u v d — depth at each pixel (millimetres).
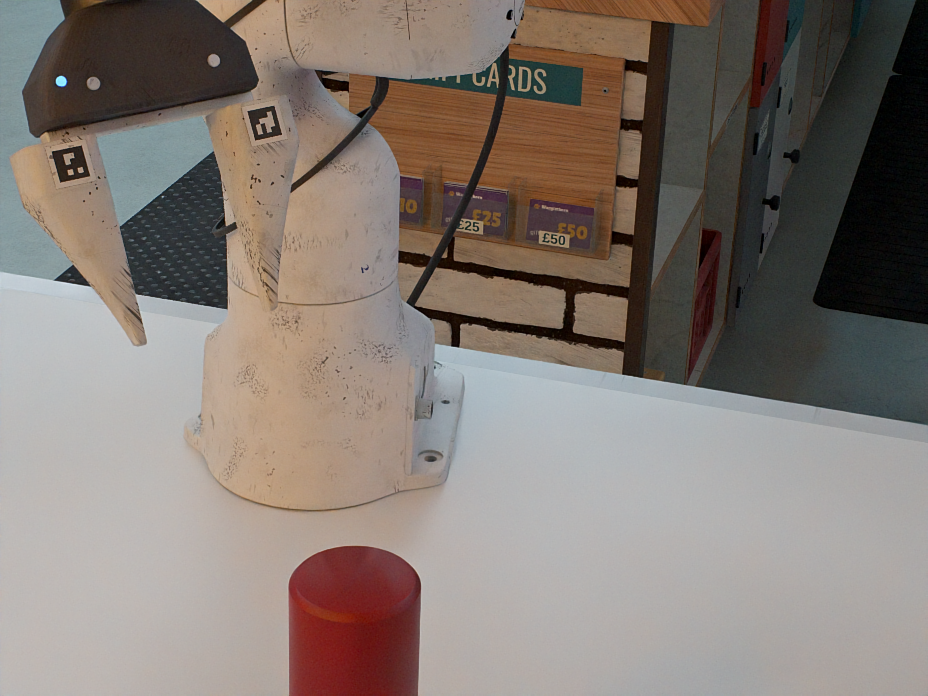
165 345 1416
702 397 1378
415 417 1259
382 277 1183
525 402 1356
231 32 832
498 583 1148
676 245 2645
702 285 3074
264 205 837
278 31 1091
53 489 1227
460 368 1400
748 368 3395
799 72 4180
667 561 1176
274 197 840
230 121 832
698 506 1236
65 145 792
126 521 1196
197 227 3869
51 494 1222
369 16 1071
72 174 792
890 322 3587
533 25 2336
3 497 1217
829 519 1228
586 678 1066
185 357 1400
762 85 3139
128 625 1096
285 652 1078
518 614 1120
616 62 2308
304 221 1139
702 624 1117
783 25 3298
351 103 2440
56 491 1225
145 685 1047
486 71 2364
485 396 1362
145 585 1133
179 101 820
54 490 1226
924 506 1247
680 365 2961
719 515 1227
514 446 1298
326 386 1190
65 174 791
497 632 1103
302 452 1204
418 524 1205
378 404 1209
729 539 1202
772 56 3219
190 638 1087
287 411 1196
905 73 4925
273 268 842
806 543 1201
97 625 1095
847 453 1306
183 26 818
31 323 1441
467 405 1349
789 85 3556
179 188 4053
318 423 1198
